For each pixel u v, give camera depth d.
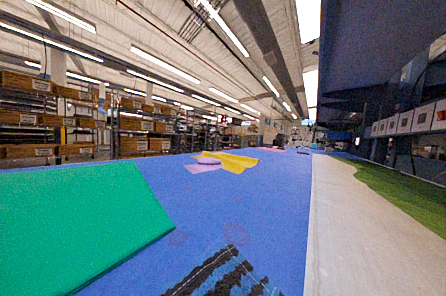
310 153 0.859
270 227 0.112
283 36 3.394
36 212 0.098
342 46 0.452
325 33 0.368
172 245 0.086
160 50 4.407
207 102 7.264
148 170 0.236
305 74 1.240
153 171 0.233
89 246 0.076
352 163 0.525
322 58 0.530
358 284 0.069
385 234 0.111
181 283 0.059
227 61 4.766
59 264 0.064
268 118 7.812
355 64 0.546
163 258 0.077
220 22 2.254
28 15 3.135
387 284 0.069
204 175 0.237
